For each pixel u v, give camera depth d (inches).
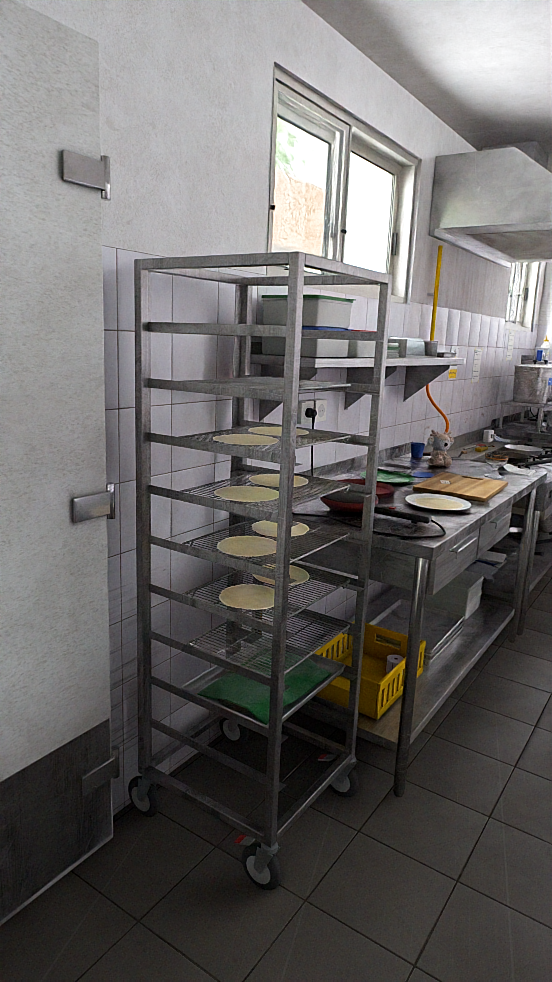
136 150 62.47
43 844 62.69
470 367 157.02
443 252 131.34
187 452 75.66
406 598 125.07
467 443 160.72
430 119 116.15
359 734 82.64
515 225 115.68
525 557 119.70
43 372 54.23
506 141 130.78
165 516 74.28
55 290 53.90
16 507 54.18
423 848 72.21
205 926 61.49
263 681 62.13
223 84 70.89
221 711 66.10
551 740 93.24
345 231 97.90
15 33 47.47
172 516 75.29
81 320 56.57
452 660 101.13
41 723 60.15
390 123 103.97
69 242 54.26
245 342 76.56
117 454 66.63
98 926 60.99
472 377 159.38
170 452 73.24
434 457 118.29
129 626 72.27
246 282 74.65
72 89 52.13
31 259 51.60
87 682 64.19
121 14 58.51
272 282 73.06
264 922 62.18
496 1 77.88
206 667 85.82
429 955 59.46
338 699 86.79
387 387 118.98
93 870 67.36
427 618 111.49
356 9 81.28
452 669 98.30
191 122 67.86
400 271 119.88
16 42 47.65
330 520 79.52
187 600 66.27
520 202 113.14
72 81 52.01
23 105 48.91
